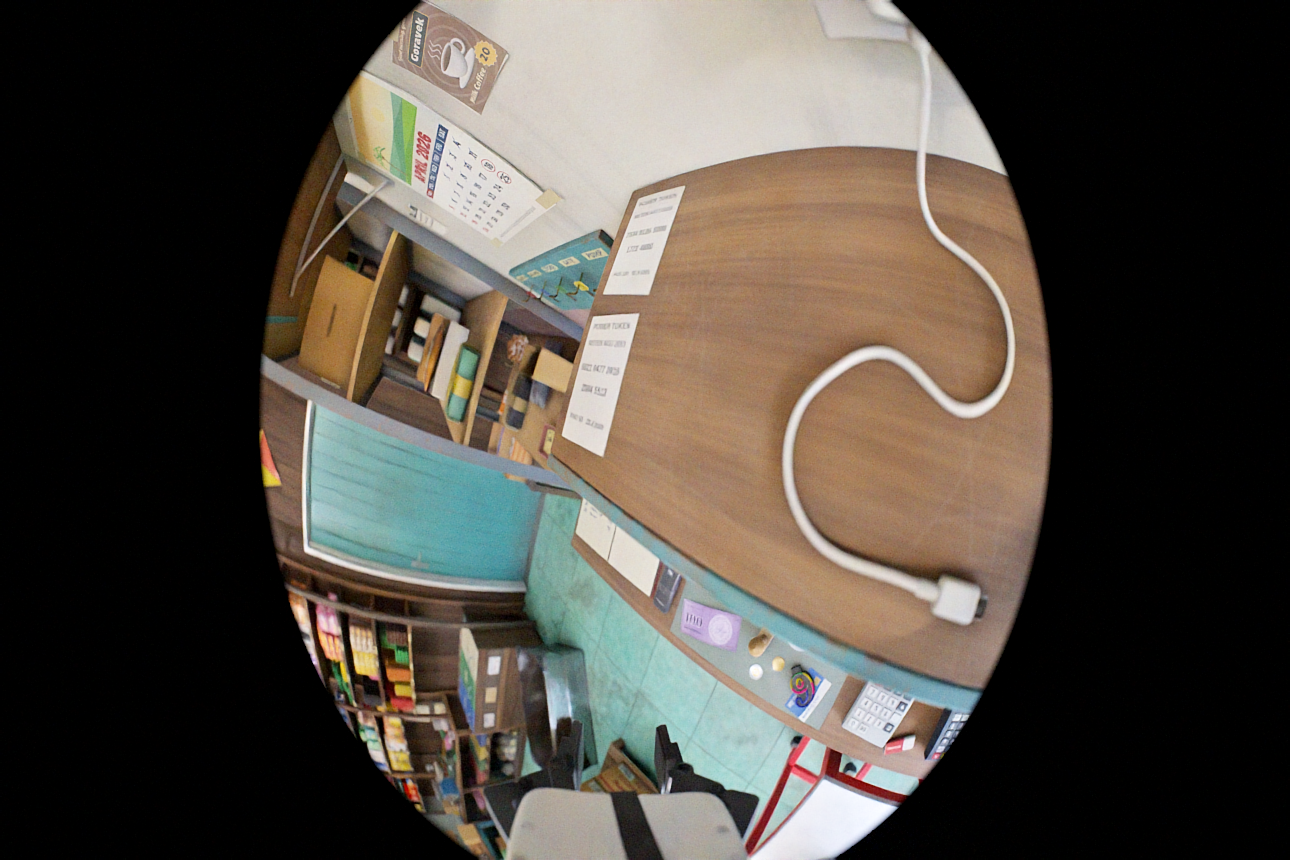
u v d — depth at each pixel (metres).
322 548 0.930
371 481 1.301
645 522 0.165
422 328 1.129
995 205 0.057
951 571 0.063
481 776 1.493
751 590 0.118
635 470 0.178
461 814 1.233
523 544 2.321
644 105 0.167
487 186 0.304
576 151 0.230
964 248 0.075
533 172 0.272
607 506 0.186
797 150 0.149
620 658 1.525
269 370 0.197
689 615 0.573
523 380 1.134
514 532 2.243
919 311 0.092
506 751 1.866
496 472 2.069
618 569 0.718
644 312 0.205
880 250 0.108
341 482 1.108
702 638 0.537
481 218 0.393
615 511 0.181
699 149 0.191
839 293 0.120
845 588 0.093
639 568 0.678
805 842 0.215
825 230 0.130
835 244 0.125
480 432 1.866
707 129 0.171
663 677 1.326
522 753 1.862
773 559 0.116
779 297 0.141
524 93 0.169
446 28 0.091
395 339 0.979
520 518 2.275
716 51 0.113
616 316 0.224
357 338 0.422
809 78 0.103
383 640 1.176
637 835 0.058
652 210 0.229
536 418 1.096
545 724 1.322
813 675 0.384
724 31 0.099
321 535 0.946
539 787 0.086
